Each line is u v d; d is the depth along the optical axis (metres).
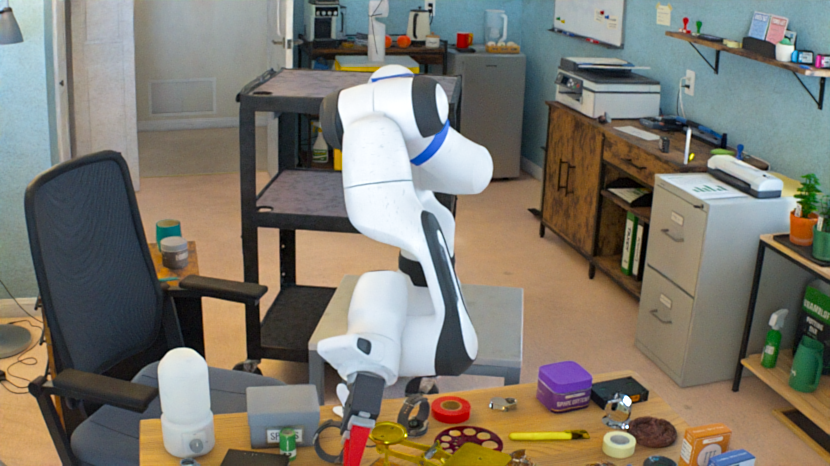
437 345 1.339
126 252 2.114
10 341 3.262
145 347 2.193
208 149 6.356
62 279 1.890
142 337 2.186
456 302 1.358
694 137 3.800
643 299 3.406
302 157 5.636
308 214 2.819
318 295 3.425
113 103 5.063
